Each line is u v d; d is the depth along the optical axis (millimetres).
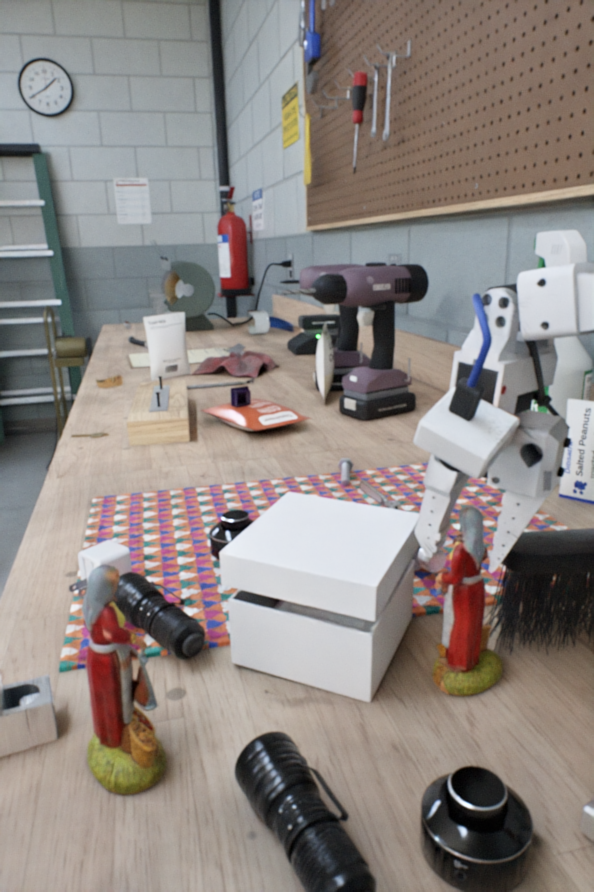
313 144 1985
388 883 293
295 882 294
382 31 1405
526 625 456
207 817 329
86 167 4149
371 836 316
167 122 4187
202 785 349
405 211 1377
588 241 874
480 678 413
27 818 332
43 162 3988
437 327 1341
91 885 296
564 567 437
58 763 367
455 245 1231
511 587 456
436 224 1299
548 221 953
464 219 1195
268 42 2531
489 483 373
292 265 2472
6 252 3990
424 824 299
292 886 293
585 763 356
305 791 309
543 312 316
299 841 286
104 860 308
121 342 2099
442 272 1293
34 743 380
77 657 457
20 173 4072
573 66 833
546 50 882
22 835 322
